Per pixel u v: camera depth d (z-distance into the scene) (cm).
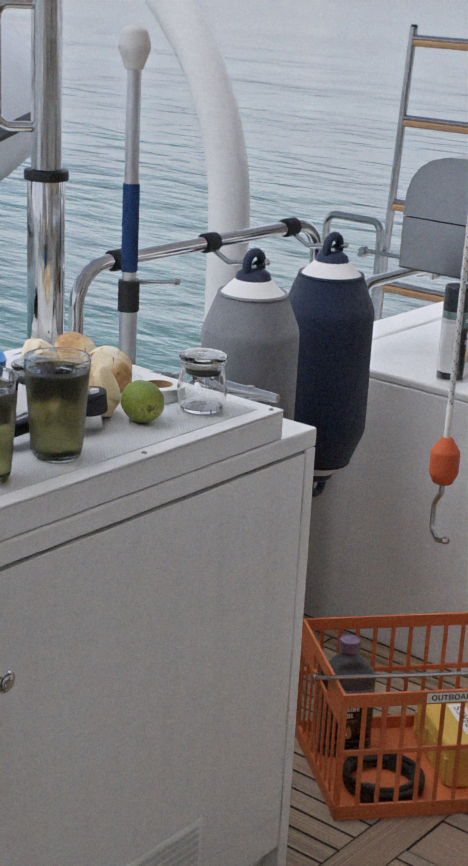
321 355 282.1
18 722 175.5
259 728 219.0
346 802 261.3
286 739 226.2
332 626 277.1
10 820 178.8
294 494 210.8
